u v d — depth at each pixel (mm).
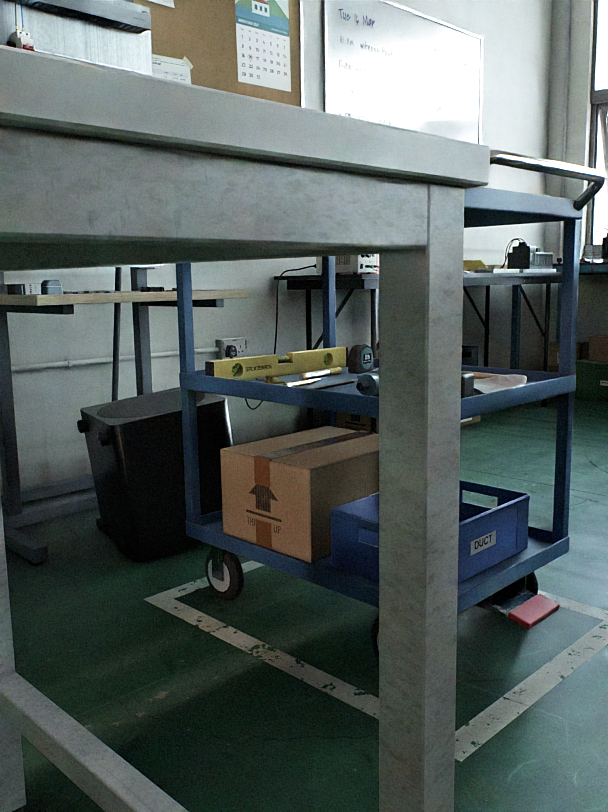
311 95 3399
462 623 1611
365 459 1631
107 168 275
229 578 1711
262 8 3136
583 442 3342
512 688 1353
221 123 296
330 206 358
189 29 2899
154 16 2787
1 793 1014
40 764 1161
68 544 2142
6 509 2252
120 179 279
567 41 4716
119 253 637
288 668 1435
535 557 1502
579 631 1565
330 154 341
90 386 2769
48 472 2687
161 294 2037
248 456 1634
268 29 3170
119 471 1941
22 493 2511
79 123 255
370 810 1048
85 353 2742
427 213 414
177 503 2021
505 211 1296
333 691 1352
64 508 2363
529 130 4744
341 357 1944
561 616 1636
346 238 368
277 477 1576
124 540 2008
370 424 3348
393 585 464
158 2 2783
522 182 4748
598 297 4802
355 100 3587
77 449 2758
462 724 1246
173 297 2065
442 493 450
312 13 3353
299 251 486
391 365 444
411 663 462
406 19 3787
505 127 4547
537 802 1058
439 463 444
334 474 1562
